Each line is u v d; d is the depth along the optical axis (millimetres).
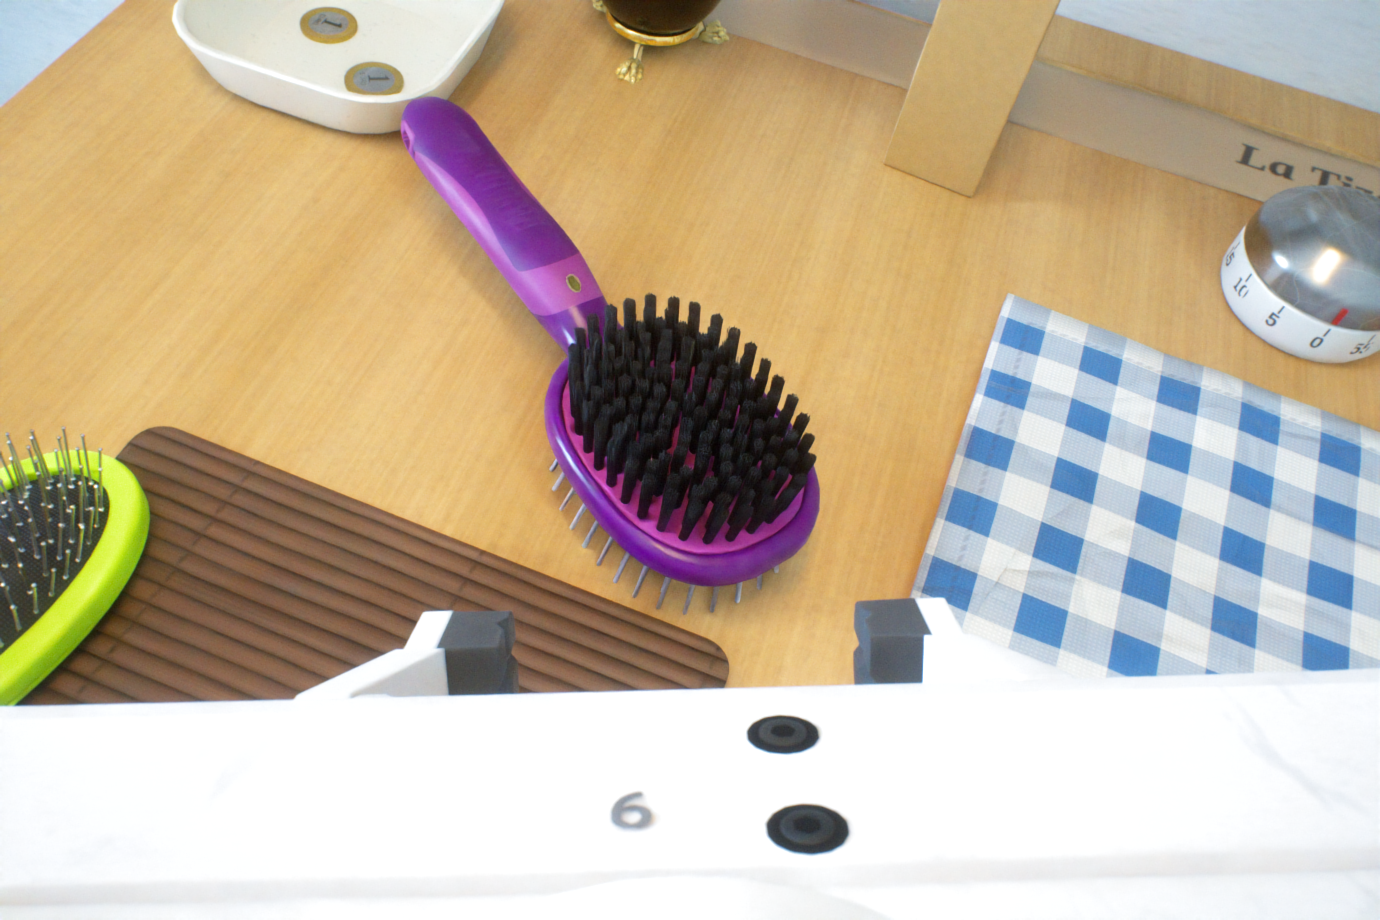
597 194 457
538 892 112
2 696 293
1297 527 401
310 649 323
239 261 409
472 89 484
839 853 112
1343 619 381
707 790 123
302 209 429
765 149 488
